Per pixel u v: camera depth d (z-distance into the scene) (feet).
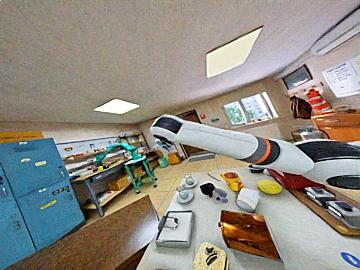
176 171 8.439
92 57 2.784
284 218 1.163
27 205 3.611
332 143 0.530
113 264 1.797
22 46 2.148
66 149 5.956
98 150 7.273
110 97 5.093
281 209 1.274
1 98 3.377
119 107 6.528
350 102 4.875
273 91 8.536
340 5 3.190
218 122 10.134
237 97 9.333
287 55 5.509
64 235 4.090
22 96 3.528
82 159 6.682
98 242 2.326
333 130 4.950
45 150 4.273
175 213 1.584
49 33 2.052
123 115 8.444
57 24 1.951
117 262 1.812
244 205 1.360
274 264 0.839
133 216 2.878
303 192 1.398
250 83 8.726
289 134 8.539
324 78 5.386
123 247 2.057
